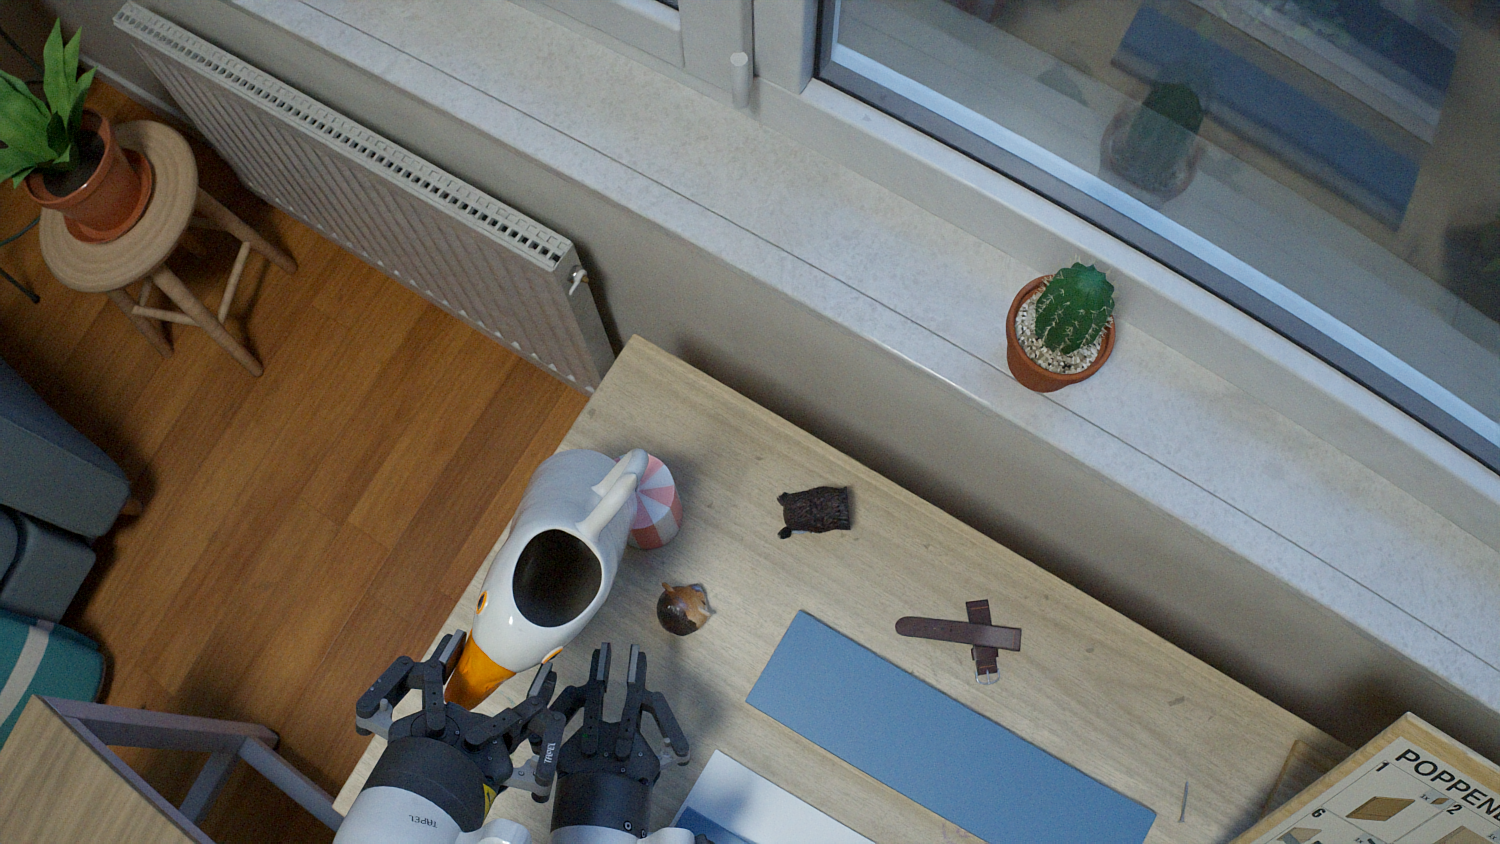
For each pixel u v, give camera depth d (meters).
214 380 1.789
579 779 0.804
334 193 1.416
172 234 1.407
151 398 1.779
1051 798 0.994
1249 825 0.997
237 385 1.786
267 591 1.684
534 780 0.672
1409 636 0.870
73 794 0.983
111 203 1.352
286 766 1.479
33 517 1.461
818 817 1.002
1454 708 0.994
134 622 1.666
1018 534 1.313
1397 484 0.907
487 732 0.675
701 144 1.004
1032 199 0.907
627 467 0.758
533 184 1.179
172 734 1.276
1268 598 1.038
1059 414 0.929
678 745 0.850
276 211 1.882
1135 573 1.198
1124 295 0.919
